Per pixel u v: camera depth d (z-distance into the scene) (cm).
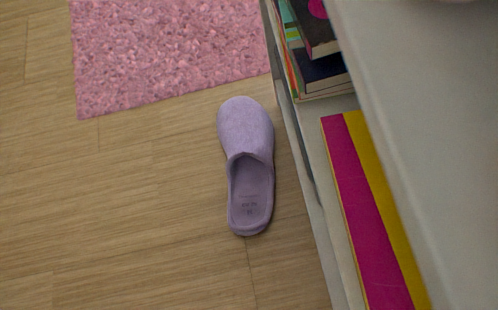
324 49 37.9
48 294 71.6
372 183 33.2
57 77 91.7
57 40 96.3
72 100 88.5
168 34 91.5
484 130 12.1
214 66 86.5
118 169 79.9
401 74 13.3
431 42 13.6
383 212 32.1
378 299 29.6
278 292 66.5
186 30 91.3
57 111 87.8
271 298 66.3
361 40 14.1
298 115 41.9
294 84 42.4
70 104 88.1
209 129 80.8
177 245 72.1
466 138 12.1
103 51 92.1
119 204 76.8
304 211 71.4
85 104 87.1
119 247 73.4
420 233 11.4
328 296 65.2
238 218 71.1
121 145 82.1
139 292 69.6
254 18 89.9
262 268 68.4
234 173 73.9
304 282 66.6
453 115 12.5
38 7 101.8
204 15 91.8
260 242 70.3
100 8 98.2
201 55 88.1
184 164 78.4
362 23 14.4
